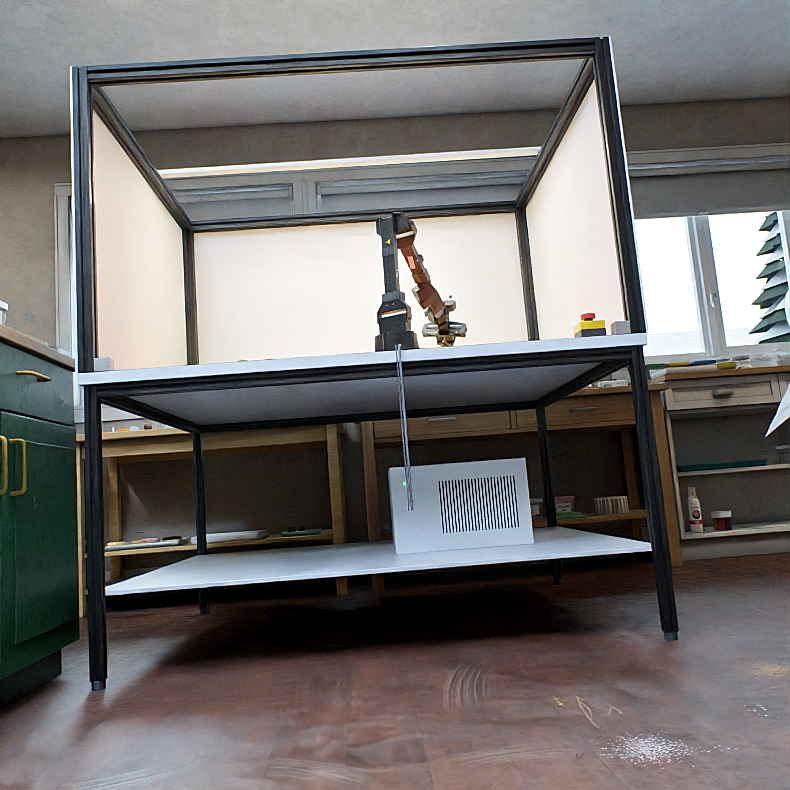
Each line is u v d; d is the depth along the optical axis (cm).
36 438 181.8
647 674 152.1
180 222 300.1
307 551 263.3
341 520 312.8
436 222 315.5
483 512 223.0
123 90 353.9
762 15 334.2
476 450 375.5
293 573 188.7
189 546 310.7
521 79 371.7
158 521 364.3
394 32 325.6
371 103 383.3
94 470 182.6
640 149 402.3
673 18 331.2
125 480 366.4
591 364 216.6
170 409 242.8
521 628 210.0
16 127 379.7
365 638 213.2
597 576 306.2
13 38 309.5
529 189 293.2
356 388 228.1
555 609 236.3
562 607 239.0
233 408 252.7
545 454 299.2
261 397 231.5
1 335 164.6
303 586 351.7
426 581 334.0
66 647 236.8
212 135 393.7
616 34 339.9
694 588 256.3
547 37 338.1
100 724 146.8
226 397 225.6
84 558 309.2
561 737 119.0
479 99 387.8
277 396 232.0
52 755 130.0
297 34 321.7
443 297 311.0
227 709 150.5
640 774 102.0
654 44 350.3
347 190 394.0
